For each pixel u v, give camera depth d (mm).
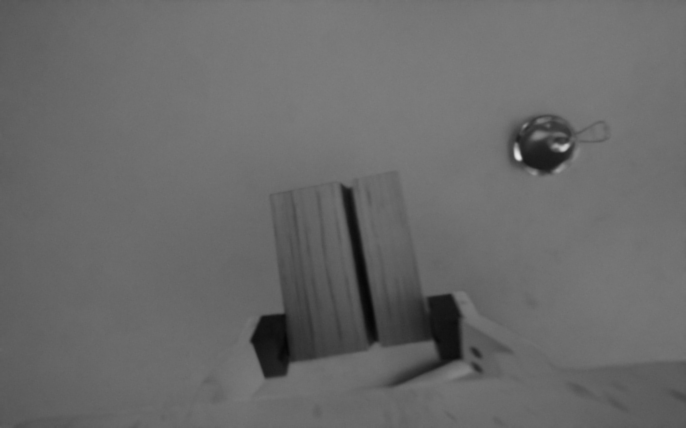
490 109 215
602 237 216
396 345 120
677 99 203
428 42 215
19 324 267
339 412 70
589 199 214
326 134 227
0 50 246
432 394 71
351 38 219
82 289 258
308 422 69
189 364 255
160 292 252
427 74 217
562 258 219
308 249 129
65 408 271
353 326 122
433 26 213
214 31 228
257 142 233
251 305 245
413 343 120
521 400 65
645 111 206
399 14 215
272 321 120
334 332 123
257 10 224
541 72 210
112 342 260
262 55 226
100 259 254
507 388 69
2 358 272
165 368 258
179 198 243
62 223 254
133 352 259
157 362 258
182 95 235
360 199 130
